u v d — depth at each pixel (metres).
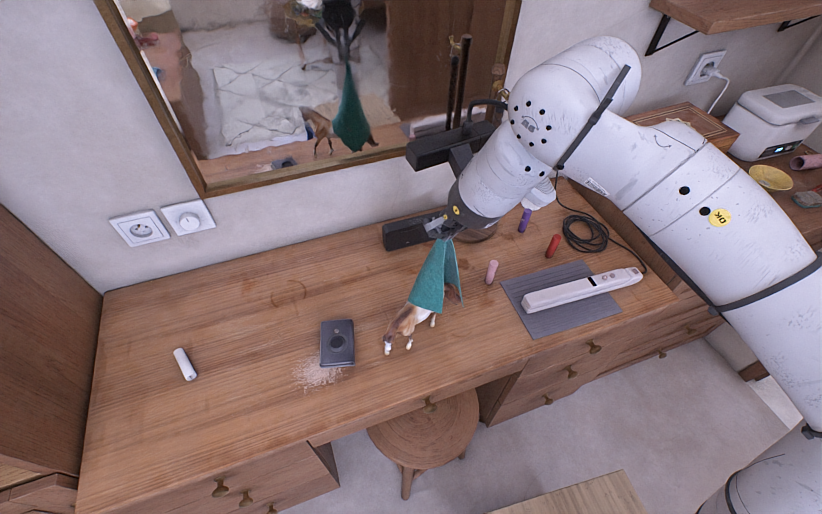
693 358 1.625
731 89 1.156
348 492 1.313
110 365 0.791
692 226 0.258
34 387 0.639
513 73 0.849
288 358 0.803
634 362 1.466
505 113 0.924
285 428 0.718
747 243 0.243
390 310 0.877
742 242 0.244
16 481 0.626
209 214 0.838
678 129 0.263
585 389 1.540
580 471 1.359
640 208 0.278
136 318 0.859
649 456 1.390
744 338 0.265
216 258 0.948
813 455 0.317
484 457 1.384
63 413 0.686
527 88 0.284
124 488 0.656
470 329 0.849
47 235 0.755
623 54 0.286
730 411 1.491
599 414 1.480
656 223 0.274
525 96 0.286
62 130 0.630
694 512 1.286
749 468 0.361
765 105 0.997
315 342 0.826
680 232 0.264
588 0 0.781
